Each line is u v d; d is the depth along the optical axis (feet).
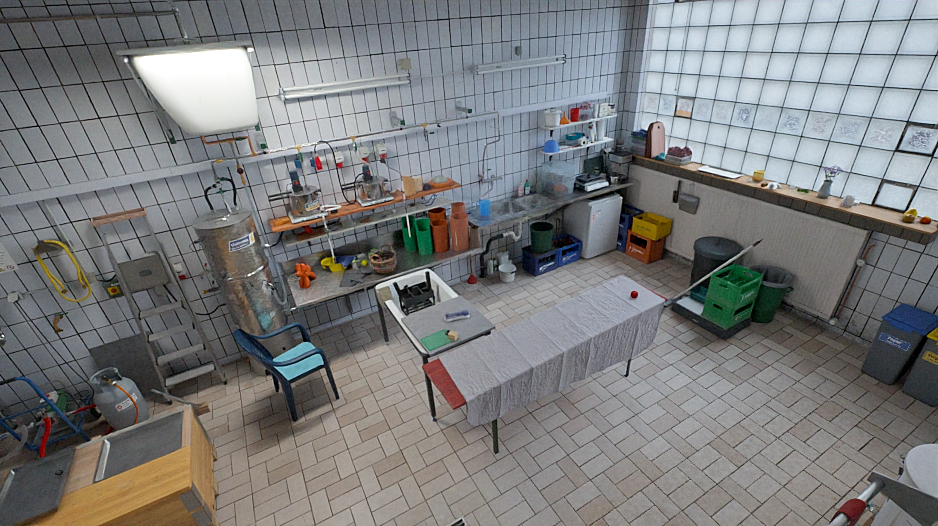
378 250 16.250
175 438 10.205
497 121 16.669
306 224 13.656
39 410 11.220
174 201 12.558
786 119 14.381
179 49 9.591
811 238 14.016
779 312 15.638
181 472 9.264
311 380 14.162
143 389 13.894
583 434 11.661
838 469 10.341
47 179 11.002
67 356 12.853
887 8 11.538
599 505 9.957
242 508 10.461
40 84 10.241
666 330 15.180
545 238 18.222
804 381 12.763
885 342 12.124
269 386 14.042
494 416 10.410
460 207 15.867
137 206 12.166
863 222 12.623
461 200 17.359
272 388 13.954
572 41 16.832
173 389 14.213
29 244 11.359
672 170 17.711
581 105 17.785
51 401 12.170
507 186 18.190
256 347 12.688
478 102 15.951
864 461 10.468
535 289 18.003
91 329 12.869
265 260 13.219
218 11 11.276
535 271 18.711
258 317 13.349
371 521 9.979
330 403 13.228
